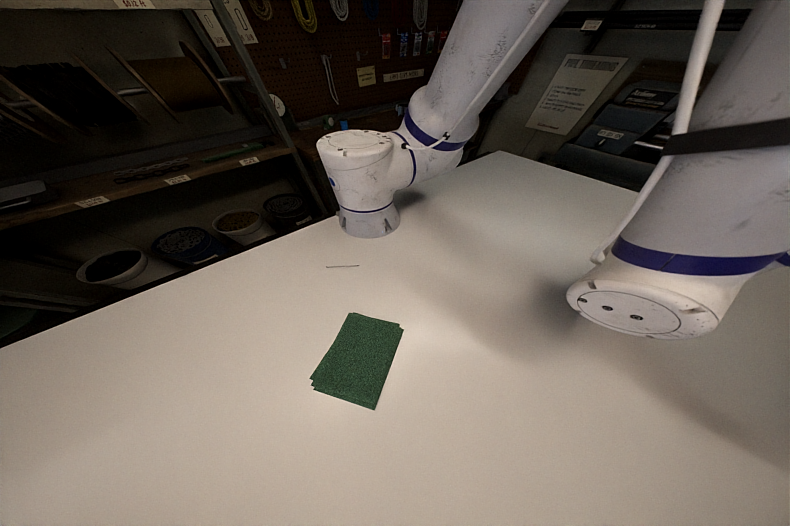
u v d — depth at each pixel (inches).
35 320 36.31
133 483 11.03
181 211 49.62
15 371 14.55
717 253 5.58
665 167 5.40
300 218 57.36
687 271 6.25
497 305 17.62
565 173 32.03
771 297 17.96
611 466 11.33
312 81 44.91
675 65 38.20
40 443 12.09
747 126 4.07
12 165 31.23
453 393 13.56
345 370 13.70
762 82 3.78
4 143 24.62
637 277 7.06
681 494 10.66
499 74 10.99
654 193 6.01
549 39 46.25
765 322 16.52
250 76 28.86
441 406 13.11
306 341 15.77
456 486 10.89
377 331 15.38
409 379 14.09
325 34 40.38
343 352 14.42
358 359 14.13
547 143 60.30
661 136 41.22
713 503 10.46
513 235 23.16
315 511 10.37
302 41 39.22
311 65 42.73
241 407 13.14
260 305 17.75
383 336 15.14
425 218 25.18
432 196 28.21
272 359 14.96
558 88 50.61
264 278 19.57
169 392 13.69
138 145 37.30
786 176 4.14
